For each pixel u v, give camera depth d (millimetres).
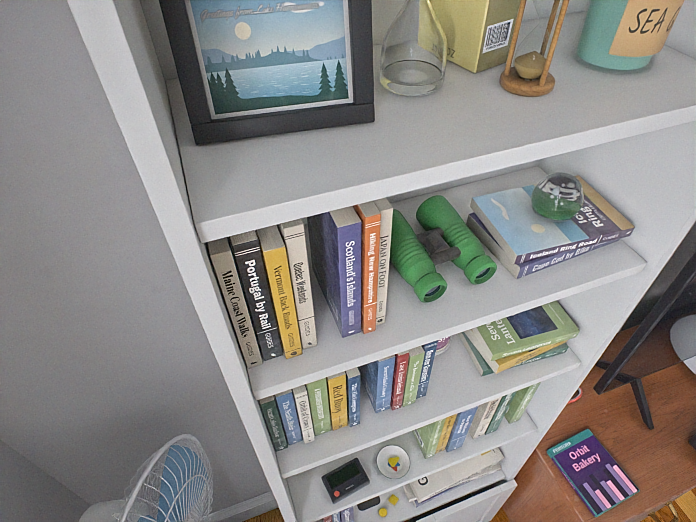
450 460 1019
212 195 365
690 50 528
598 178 706
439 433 936
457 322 593
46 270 666
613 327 758
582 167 731
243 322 490
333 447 754
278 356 561
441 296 624
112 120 556
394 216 657
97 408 926
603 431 1209
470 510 1335
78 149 565
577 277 643
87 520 798
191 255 345
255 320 499
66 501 1070
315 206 371
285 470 730
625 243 687
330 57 402
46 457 979
